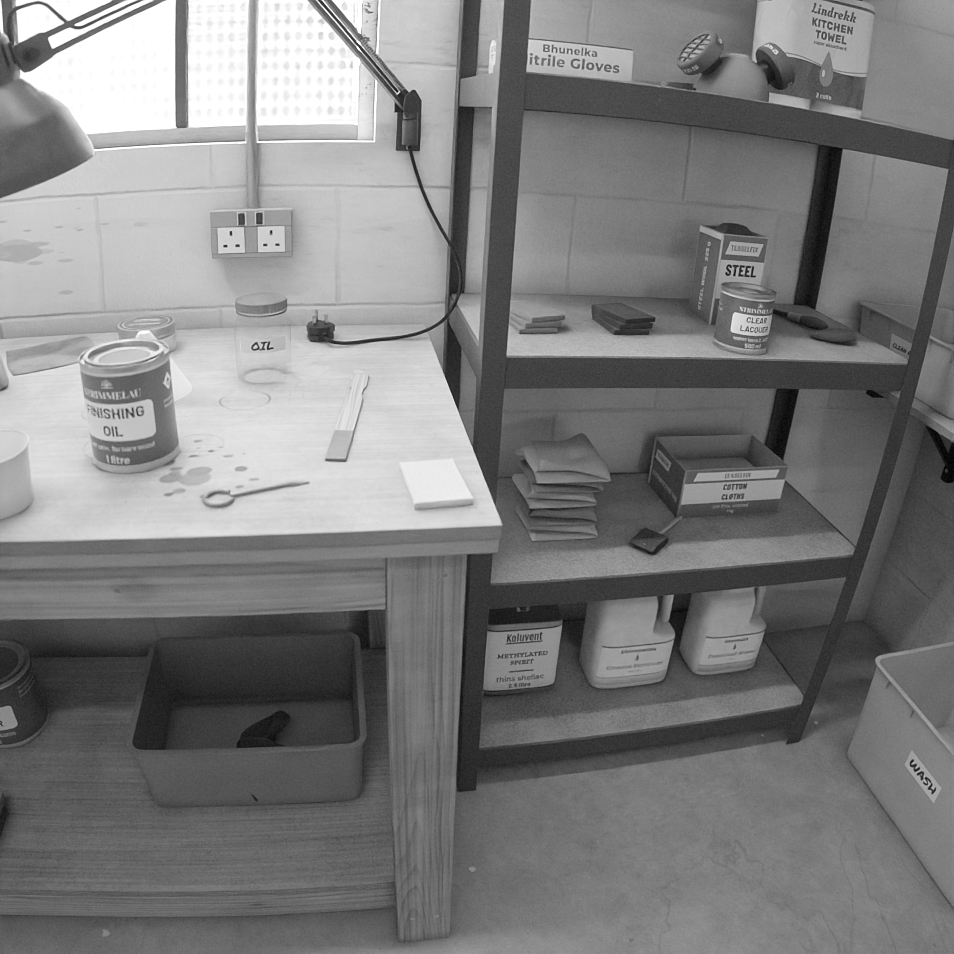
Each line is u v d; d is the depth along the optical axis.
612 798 1.510
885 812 1.463
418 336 1.383
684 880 1.325
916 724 1.373
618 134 1.378
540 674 1.602
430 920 1.163
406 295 1.446
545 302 1.423
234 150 1.263
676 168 1.428
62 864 1.090
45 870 1.073
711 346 1.238
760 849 1.389
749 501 1.548
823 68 1.177
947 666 1.587
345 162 1.313
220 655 1.451
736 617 1.626
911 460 1.874
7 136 0.698
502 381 1.125
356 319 1.448
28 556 0.714
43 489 0.800
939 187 1.541
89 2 1.162
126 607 0.795
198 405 1.042
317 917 1.213
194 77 1.271
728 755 1.626
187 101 1.281
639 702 1.610
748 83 1.013
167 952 1.106
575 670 1.697
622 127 1.373
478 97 1.088
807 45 1.152
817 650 1.974
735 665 1.695
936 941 1.172
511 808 1.476
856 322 1.657
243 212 1.273
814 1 1.118
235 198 1.302
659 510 1.558
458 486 0.852
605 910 1.264
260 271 1.371
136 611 0.800
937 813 1.295
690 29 1.306
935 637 1.799
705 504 1.527
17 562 0.714
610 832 1.429
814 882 1.311
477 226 1.412
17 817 1.156
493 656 1.557
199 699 1.483
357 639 1.473
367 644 1.796
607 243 1.473
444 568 0.848
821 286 1.600
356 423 1.014
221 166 1.271
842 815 1.461
